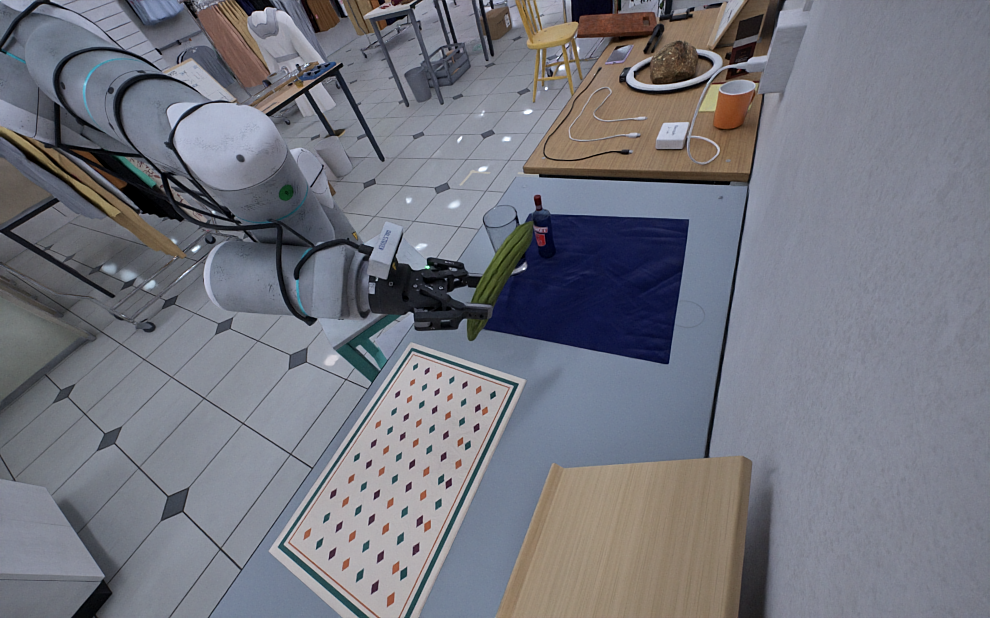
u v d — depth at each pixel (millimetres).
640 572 272
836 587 146
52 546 1364
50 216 4387
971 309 113
